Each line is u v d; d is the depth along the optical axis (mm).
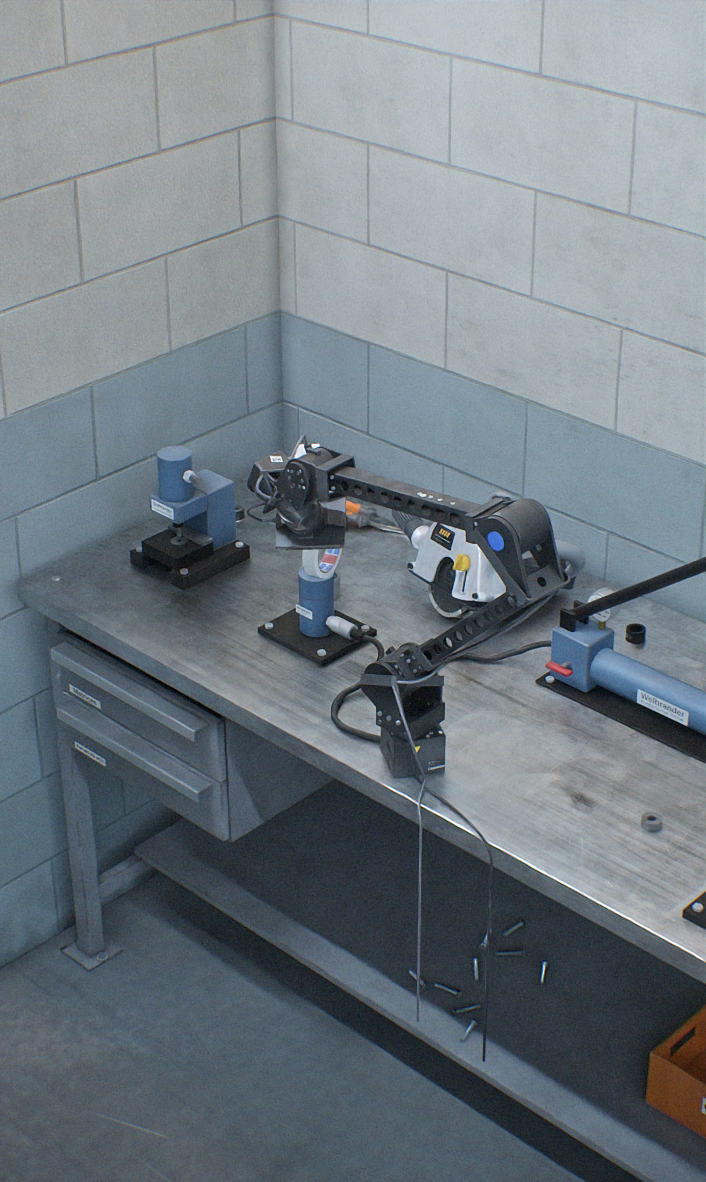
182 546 3591
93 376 3624
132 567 3633
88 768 3988
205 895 3917
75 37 3318
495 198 3426
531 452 3595
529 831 2926
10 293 3409
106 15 3351
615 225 3262
